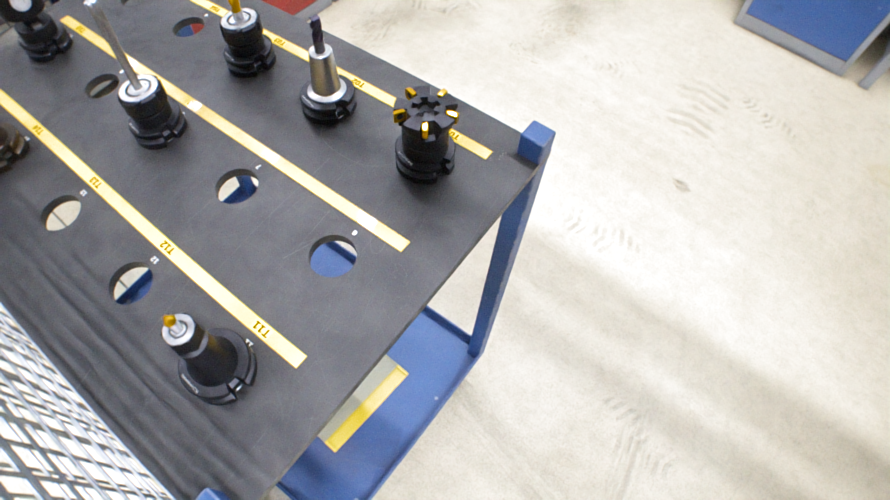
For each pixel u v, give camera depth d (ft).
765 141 5.700
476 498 3.703
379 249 1.645
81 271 1.560
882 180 5.500
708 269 4.772
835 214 5.198
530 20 6.593
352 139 1.872
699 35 6.684
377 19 6.474
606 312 4.511
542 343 4.347
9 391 3.899
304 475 3.296
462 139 1.887
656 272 4.734
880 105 6.200
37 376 2.071
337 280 1.585
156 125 1.767
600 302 4.559
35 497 1.551
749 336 4.429
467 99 5.765
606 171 5.322
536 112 5.708
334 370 1.443
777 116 5.941
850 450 3.910
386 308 1.545
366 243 1.654
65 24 2.212
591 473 3.813
